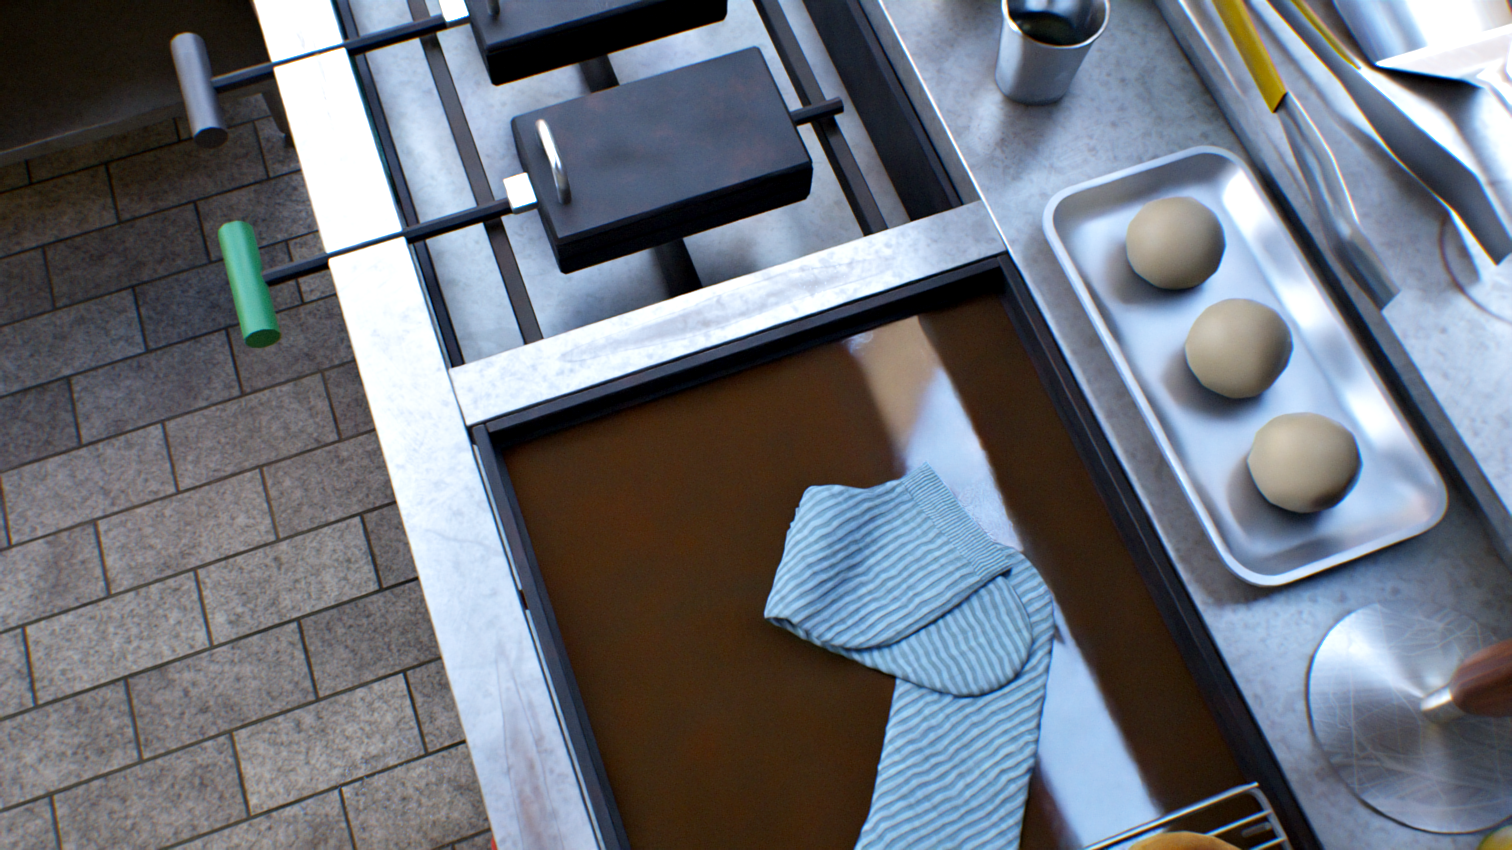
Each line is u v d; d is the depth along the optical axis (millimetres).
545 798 715
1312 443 744
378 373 815
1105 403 807
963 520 785
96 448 1662
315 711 1533
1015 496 796
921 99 911
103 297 1746
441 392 810
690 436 811
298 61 907
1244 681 741
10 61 1705
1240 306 782
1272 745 727
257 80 906
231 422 1676
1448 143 591
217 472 1649
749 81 880
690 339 824
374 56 1043
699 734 740
